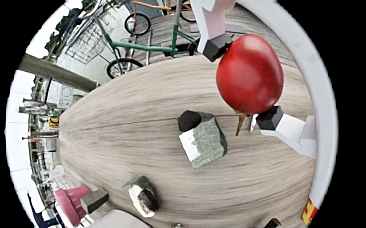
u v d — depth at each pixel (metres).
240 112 0.056
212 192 0.129
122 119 0.171
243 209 0.111
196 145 0.065
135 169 0.163
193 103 0.138
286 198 0.079
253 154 0.113
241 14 0.667
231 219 0.115
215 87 0.129
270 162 0.103
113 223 0.120
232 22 0.761
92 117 0.201
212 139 0.062
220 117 0.128
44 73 0.422
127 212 0.175
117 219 0.136
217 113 0.129
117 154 0.175
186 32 0.978
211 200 0.129
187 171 0.140
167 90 0.148
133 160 0.164
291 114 0.088
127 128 0.167
